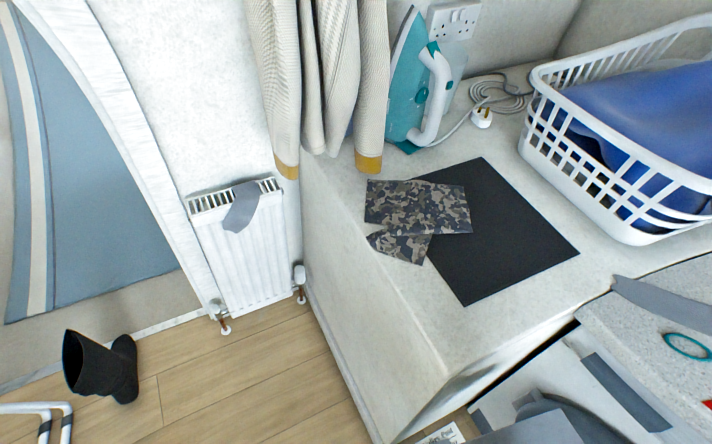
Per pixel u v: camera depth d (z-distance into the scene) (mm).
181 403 1349
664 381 613
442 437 1334
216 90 836
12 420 1326
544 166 867
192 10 705
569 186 824
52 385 1377
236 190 1004
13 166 1998
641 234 732
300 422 1336
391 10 883
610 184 732
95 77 707
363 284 897
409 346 750
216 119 889
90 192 1920
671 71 837
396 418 998
